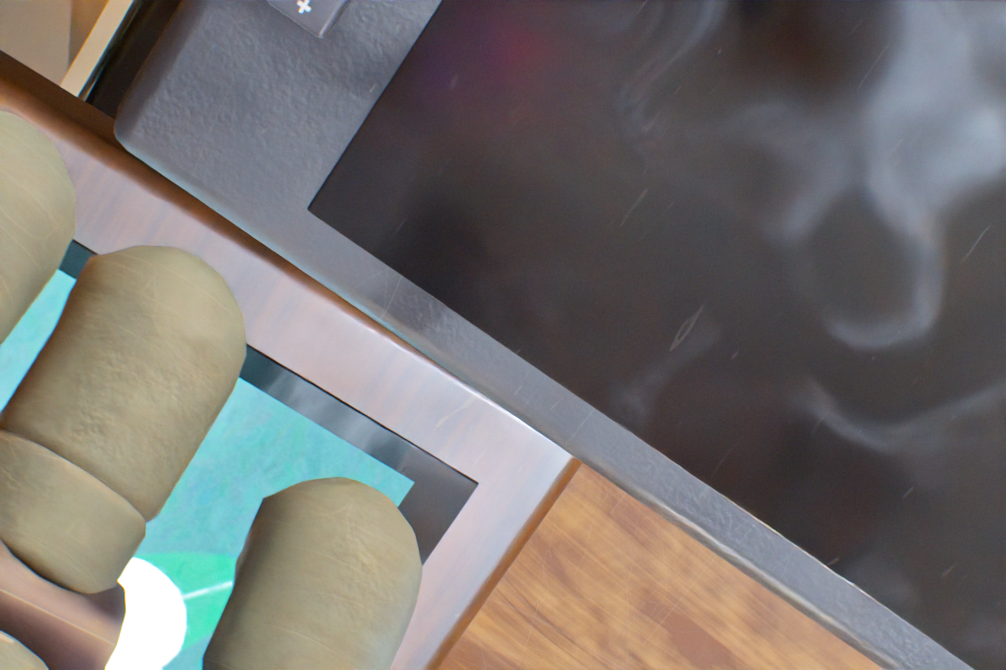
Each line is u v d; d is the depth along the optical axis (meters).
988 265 0.335
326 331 0.408
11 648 0.147
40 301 0.394
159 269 0.158
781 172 0.335
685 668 0.677
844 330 0.343
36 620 0.151
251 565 0.160
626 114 0.337
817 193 0.336
